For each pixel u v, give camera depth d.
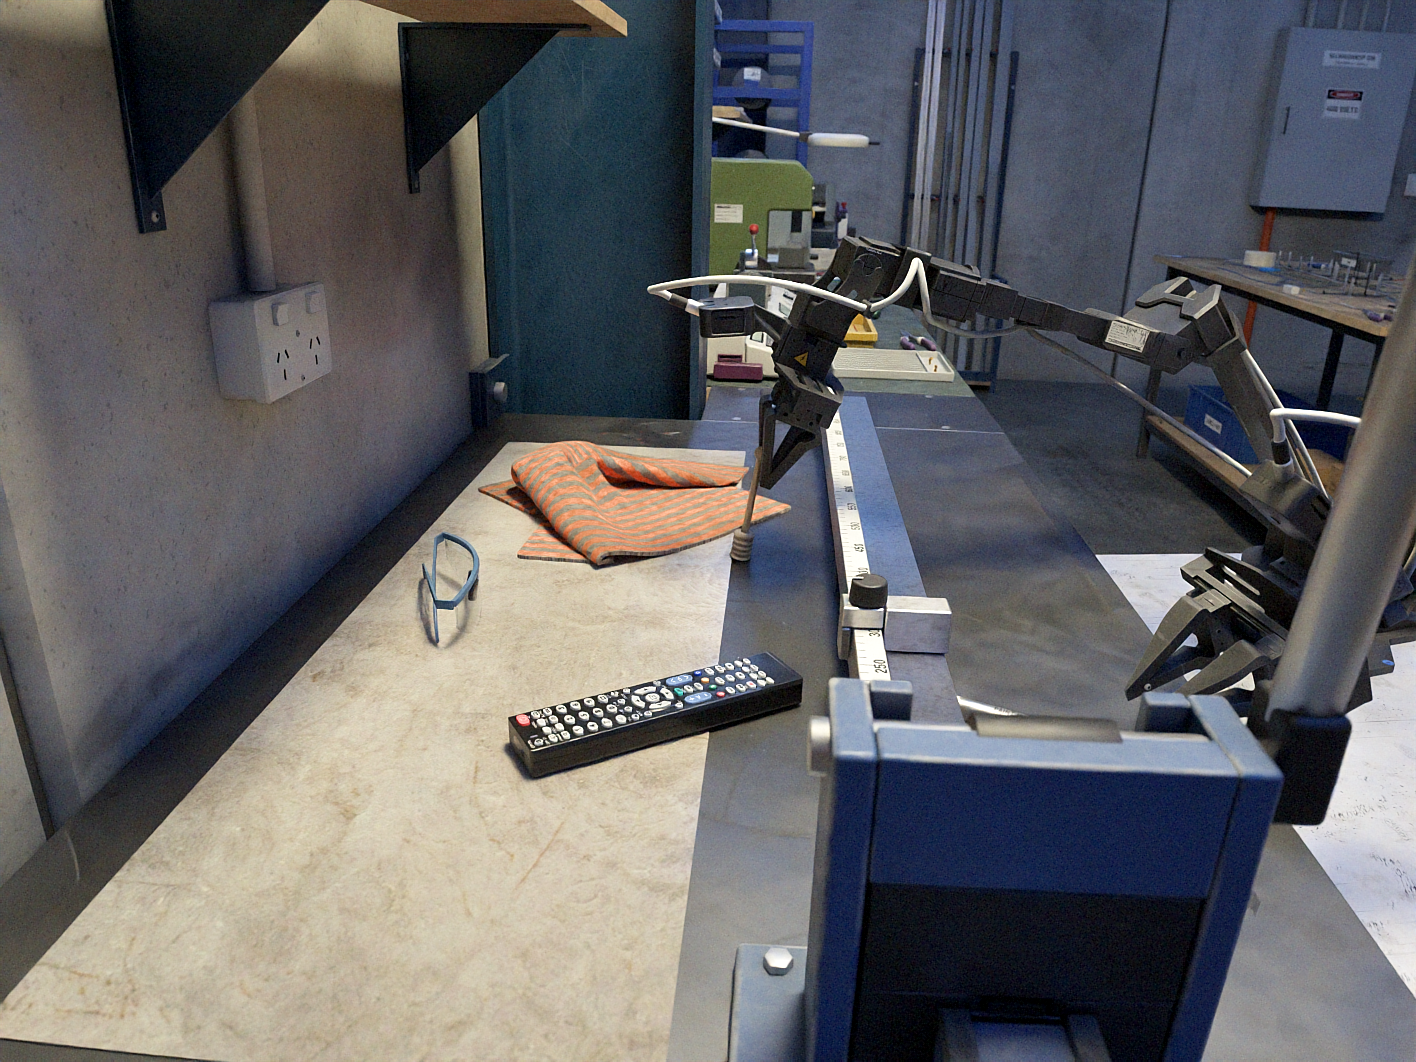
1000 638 0.821
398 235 1.074
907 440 1.364
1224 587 0.685
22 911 0.501
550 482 1.022
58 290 0.561
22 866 0.532
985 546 1.009
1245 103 5.362
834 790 0.353
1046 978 0.378
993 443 1.362
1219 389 4.265
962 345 5.612
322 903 0.515
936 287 0.833
